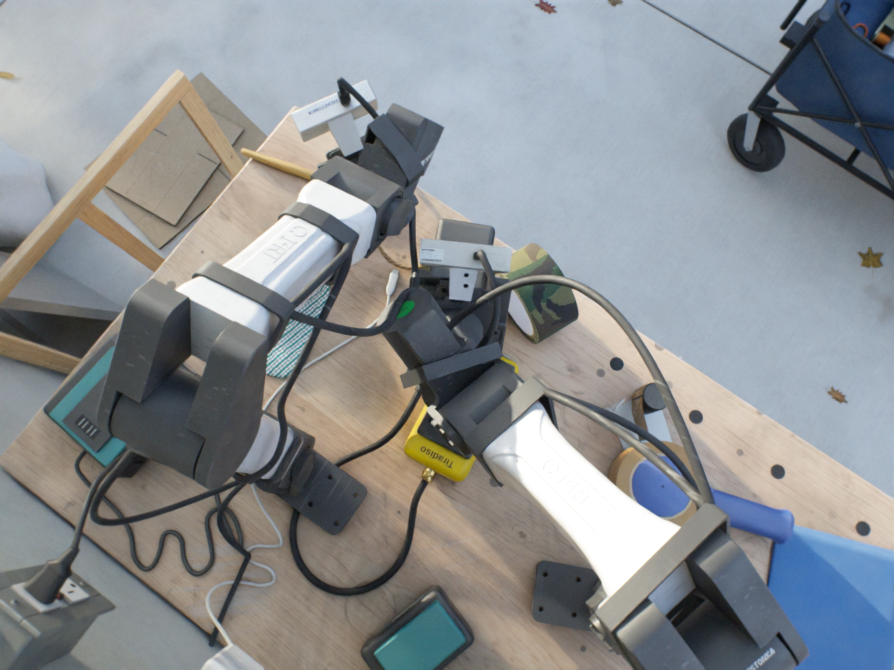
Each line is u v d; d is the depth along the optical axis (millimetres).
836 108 1545
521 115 1942
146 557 817
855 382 1767
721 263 1840
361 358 870
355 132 713
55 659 568
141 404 443
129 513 828
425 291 601
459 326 665
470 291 667
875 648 787
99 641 645
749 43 1990
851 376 1770
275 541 820
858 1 1710
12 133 1936
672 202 1880
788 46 1736
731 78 1965
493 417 532
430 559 815
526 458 497
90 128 1938
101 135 1933
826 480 834
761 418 851
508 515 826
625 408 852
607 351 871
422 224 910
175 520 826
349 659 791
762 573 810
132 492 834
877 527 821
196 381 468
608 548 425
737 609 395
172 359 451
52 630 508
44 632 497
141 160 1897
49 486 836
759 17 2010
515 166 1906
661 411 851
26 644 497
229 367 415
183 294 432
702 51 1985
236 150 1912
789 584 803
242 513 828
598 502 449
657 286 1827
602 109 1945
